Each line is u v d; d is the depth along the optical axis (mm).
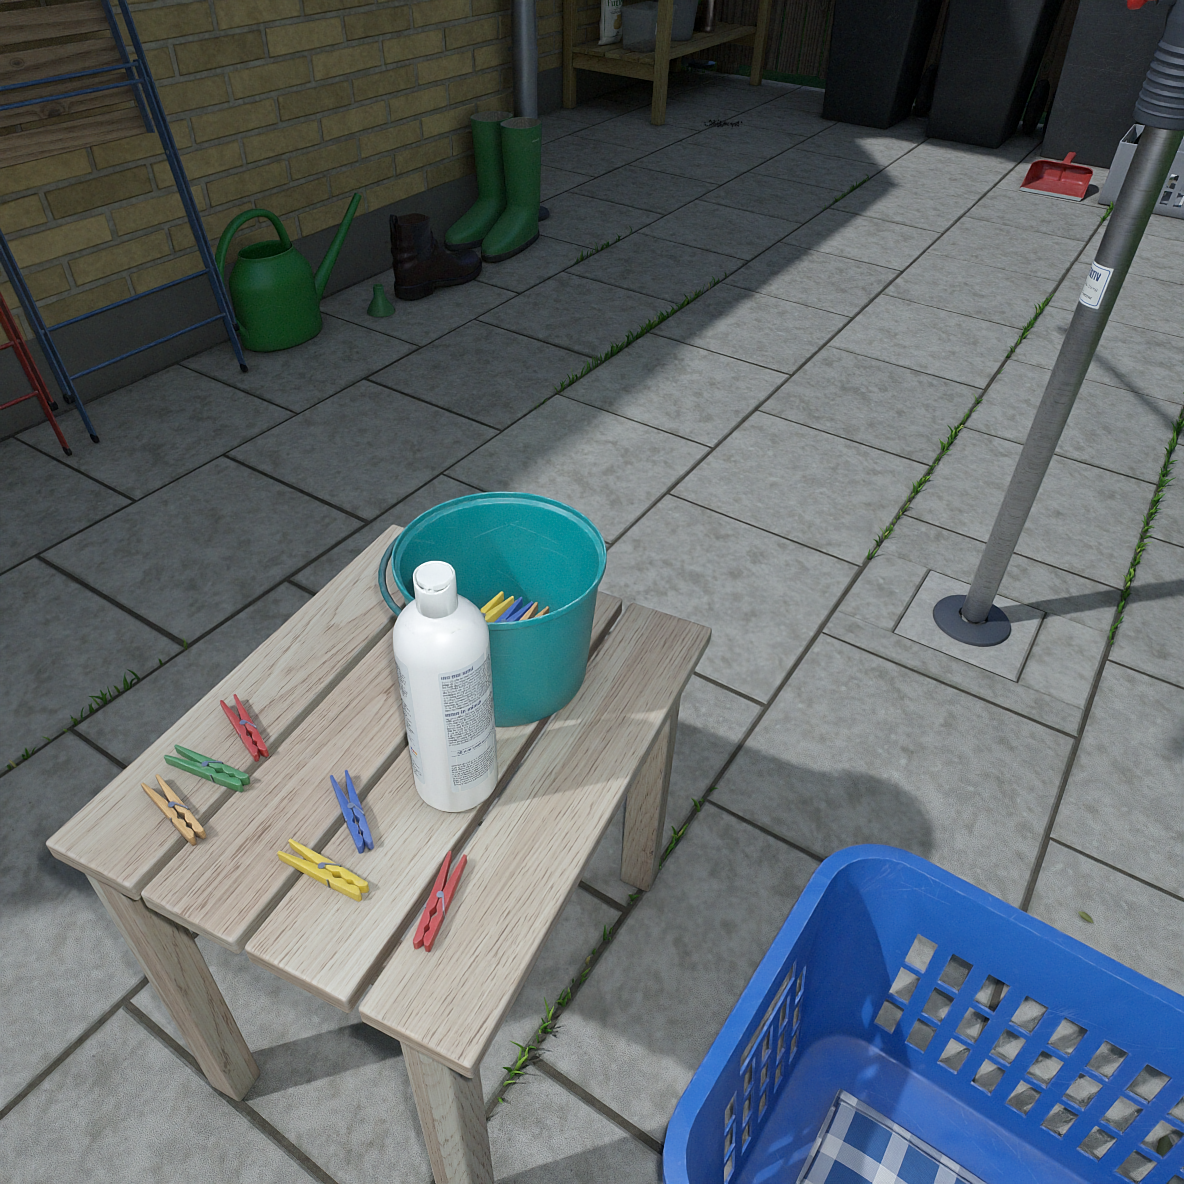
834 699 1365
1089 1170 875
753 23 4413
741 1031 726
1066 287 2612
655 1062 963
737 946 1063
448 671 591
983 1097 915
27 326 1831
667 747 938
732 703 1354
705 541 1655
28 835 1153
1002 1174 886
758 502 1753
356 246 2478
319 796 701
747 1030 732
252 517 1676
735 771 1257
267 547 1611
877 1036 966
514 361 2175
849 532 1687
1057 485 1824
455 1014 577
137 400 1989
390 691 786
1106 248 1065
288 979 604
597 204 3058
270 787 706
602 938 1068
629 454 1872
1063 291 2589
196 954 775
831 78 3887
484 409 1998
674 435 1940
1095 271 1087
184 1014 802
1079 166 3314
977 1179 876
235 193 2106
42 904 1082
